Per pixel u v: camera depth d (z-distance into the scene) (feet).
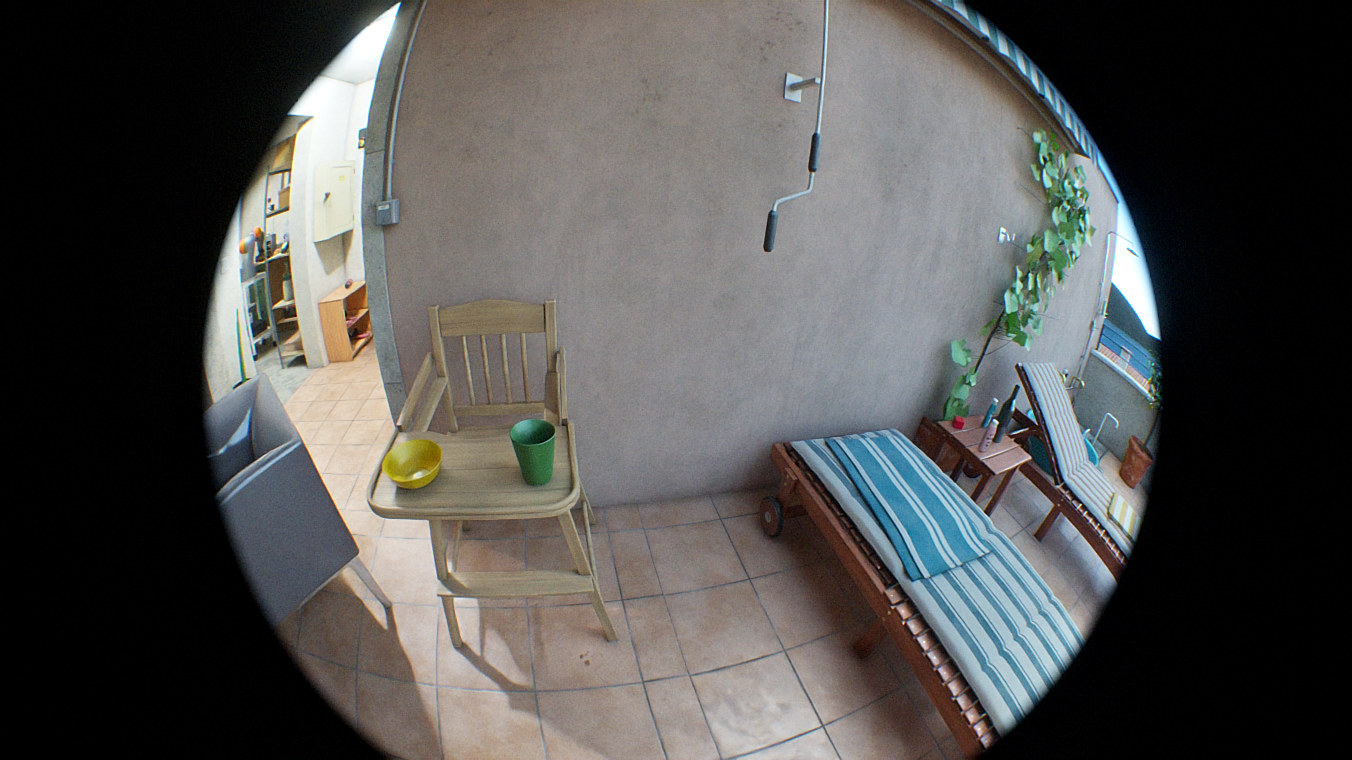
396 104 2.320
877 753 2.267
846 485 4.257
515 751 2.201
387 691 2.252
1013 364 6.725
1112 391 7.510
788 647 3.614
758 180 3.764
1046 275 5.828
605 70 2.849
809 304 4.646
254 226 7.832
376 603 3.175
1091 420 8.515
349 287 8.107
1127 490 5.555
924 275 4.907
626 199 3.552
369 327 9.302
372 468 5.098
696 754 2.474
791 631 3.802
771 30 2.899
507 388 3.454
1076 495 4.074
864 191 4.087
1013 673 1.821
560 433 2.619
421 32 1.983
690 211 3.767
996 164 4.272
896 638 2.846
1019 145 4.164
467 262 3.404
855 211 4.190
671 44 2.835
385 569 3.639
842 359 5.199
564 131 3.069
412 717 2.115
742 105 3.319
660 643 3.605
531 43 2.497
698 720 2.824
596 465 4.958
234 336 3.589
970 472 6.366
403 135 2.565
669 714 2.868
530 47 2.519
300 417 5.694
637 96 3.062
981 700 1.757
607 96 2.995
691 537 5.001
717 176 3.650
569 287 3.825
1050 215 5.098
